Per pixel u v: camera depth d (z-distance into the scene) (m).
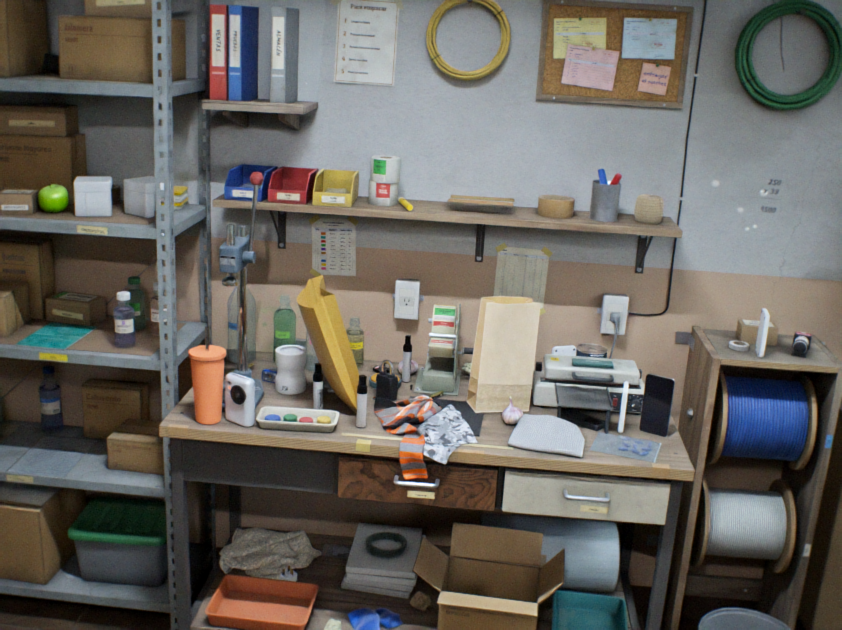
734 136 2.594
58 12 2.660
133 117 2.728
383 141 2.684
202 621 2.555
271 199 2.570
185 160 2.751
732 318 2.740
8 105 2.618
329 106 2.670
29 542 2.768
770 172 2.613
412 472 2.302
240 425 2.352
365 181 2.722
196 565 2.962
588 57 2.557
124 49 2.363
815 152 2.586
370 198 2.613
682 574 2.657
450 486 2.309
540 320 2.793
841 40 2.456
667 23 2.513
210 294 2.832
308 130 2.694
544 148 2.650
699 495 2.584
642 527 2.955
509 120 2.637
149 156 2.757
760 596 2.948
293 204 2.561
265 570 2.744
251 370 2.723
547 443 2.295
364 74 2.632
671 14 2.510
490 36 2.577
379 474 2.317
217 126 2.714
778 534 2.635
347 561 2.742
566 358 2.598
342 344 2.354
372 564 2.733
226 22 2.435
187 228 2.581
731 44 2.526
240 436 2.311
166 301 2.480
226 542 3.104
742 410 2.540
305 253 2.799
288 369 2.543
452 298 2.798
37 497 2.801
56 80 2.364
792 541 2.596
